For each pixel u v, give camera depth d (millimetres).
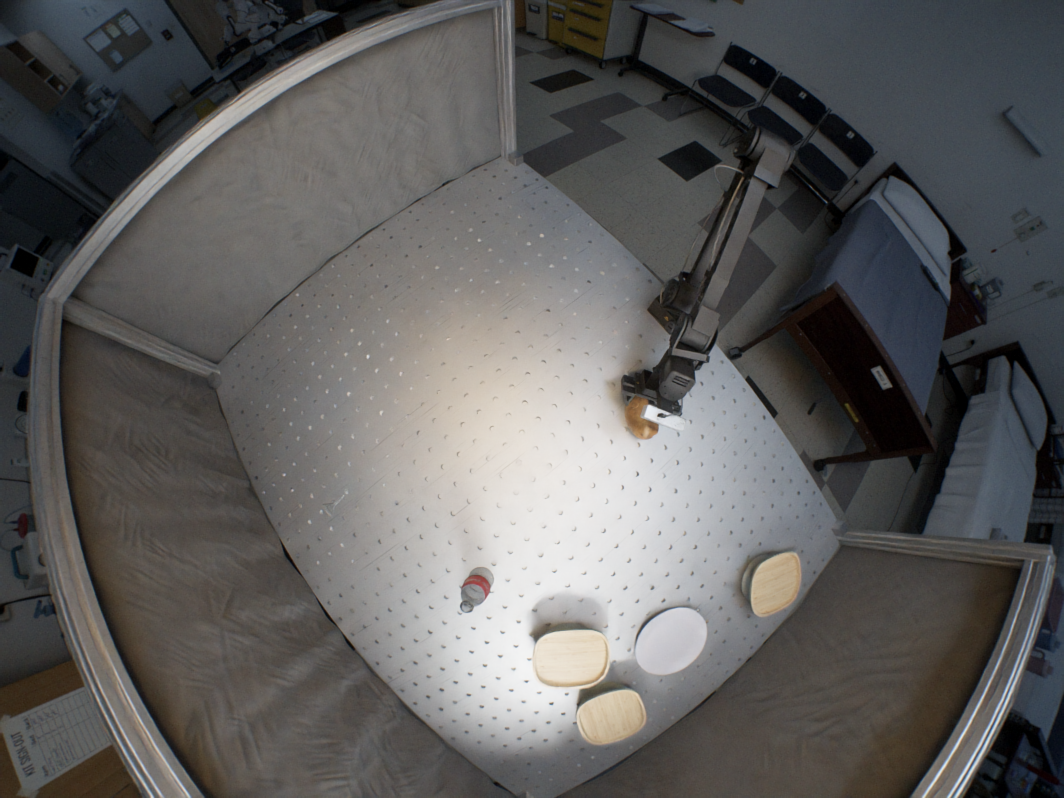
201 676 283
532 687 672
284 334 883
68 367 312
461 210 985
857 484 1617
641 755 585
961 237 1202
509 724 639
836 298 996
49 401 239
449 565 750
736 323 1856
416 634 702
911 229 1296
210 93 2910
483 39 598
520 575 747
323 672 532
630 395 763
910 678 276
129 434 426
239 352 869
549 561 757
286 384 847
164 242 467
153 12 1576
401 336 882
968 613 260
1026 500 865
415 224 972
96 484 299
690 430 833
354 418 829
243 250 672
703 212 2062
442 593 732
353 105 575
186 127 2658
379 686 634
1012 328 1088
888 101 1111
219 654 344
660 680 677
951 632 266
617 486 800
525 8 2432
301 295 914
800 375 1788
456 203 992
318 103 511
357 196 826
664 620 709
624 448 822
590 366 869
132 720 141
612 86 2463
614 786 526
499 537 769
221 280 680
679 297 730
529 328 891
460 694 661
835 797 207
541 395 850
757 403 852
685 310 753
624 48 2363
